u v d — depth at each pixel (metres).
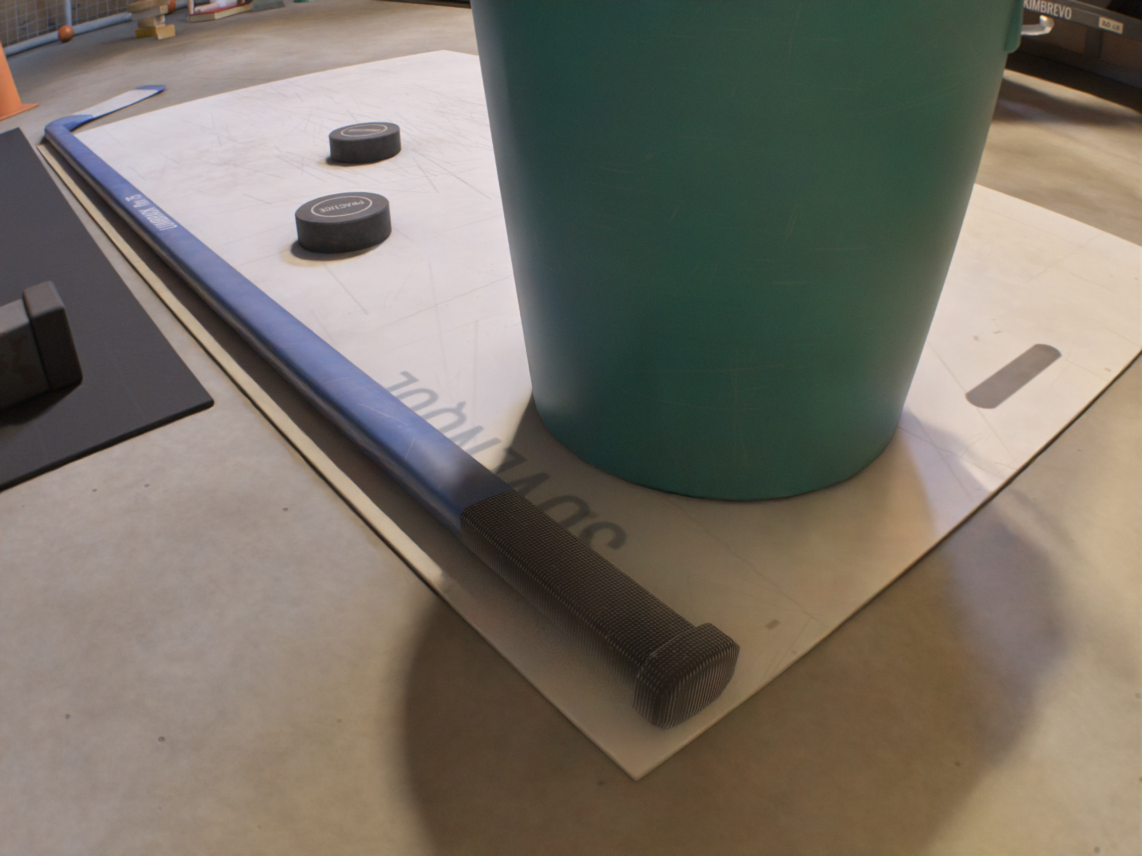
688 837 0.265
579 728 0.301
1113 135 1.149
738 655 0.327
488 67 0.349
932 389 0.490
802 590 0.356
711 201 0.311
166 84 1.423
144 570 0.367
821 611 0.345
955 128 0.308
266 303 0.536
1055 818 0.258
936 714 0.302
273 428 0.463
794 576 0.363
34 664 0.315
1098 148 1.057
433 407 0.474
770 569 0.367
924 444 0.444
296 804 0.272
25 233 0.756
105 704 0.302
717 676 0.295
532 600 0.336
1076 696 0.303
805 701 0.311
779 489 0.399
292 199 0.781
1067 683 0.309
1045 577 0.361
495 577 0.364
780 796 0.277
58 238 0.733
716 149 0.298
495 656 0.331
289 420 0.464
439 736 0.299
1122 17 1.286
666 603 0.351
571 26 0.292
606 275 0.350
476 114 1.040
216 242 0.695
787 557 0.373
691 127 0.295
